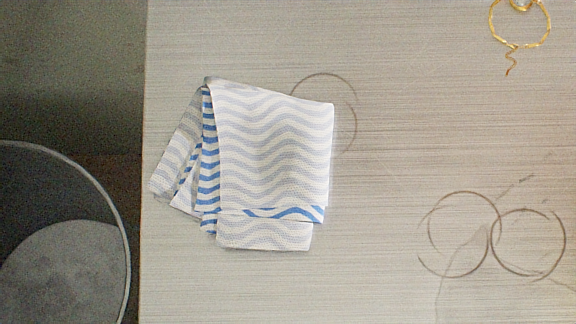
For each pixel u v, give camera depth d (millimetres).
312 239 1075
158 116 1099
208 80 1090
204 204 1063
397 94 1099
